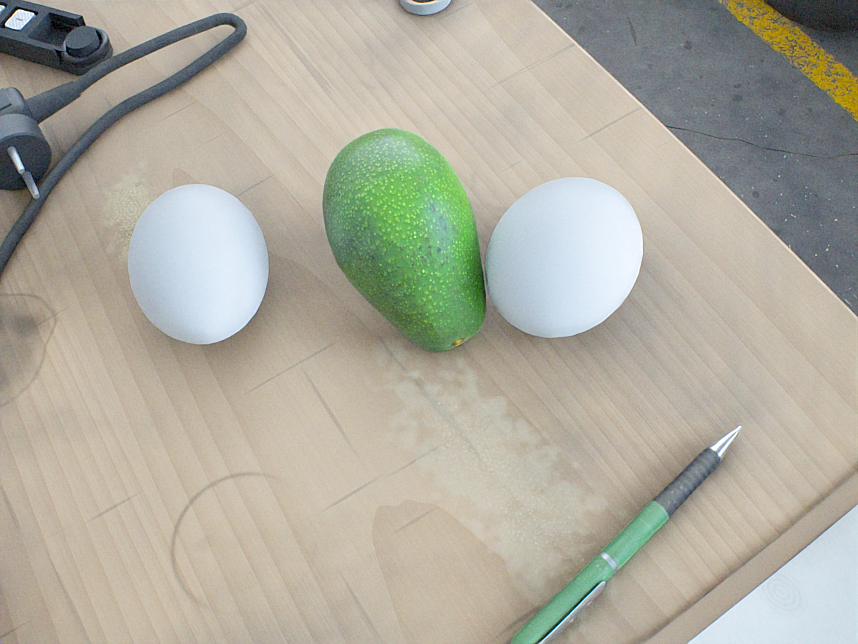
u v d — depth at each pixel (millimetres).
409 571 412
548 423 441
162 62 580
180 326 434
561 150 519
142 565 423
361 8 588
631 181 505
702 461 415
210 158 537
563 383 450
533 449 435
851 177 1606
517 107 537
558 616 388
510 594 404
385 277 423
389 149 424
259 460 444
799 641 379
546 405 446
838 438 424
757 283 468
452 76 552
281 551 421
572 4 1865
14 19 590
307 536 424
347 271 435
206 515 433
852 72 1722
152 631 408
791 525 407
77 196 533
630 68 1768
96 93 572
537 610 399
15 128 514
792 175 1618
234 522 430
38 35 588
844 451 421
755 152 1648
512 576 407
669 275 474
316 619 405
